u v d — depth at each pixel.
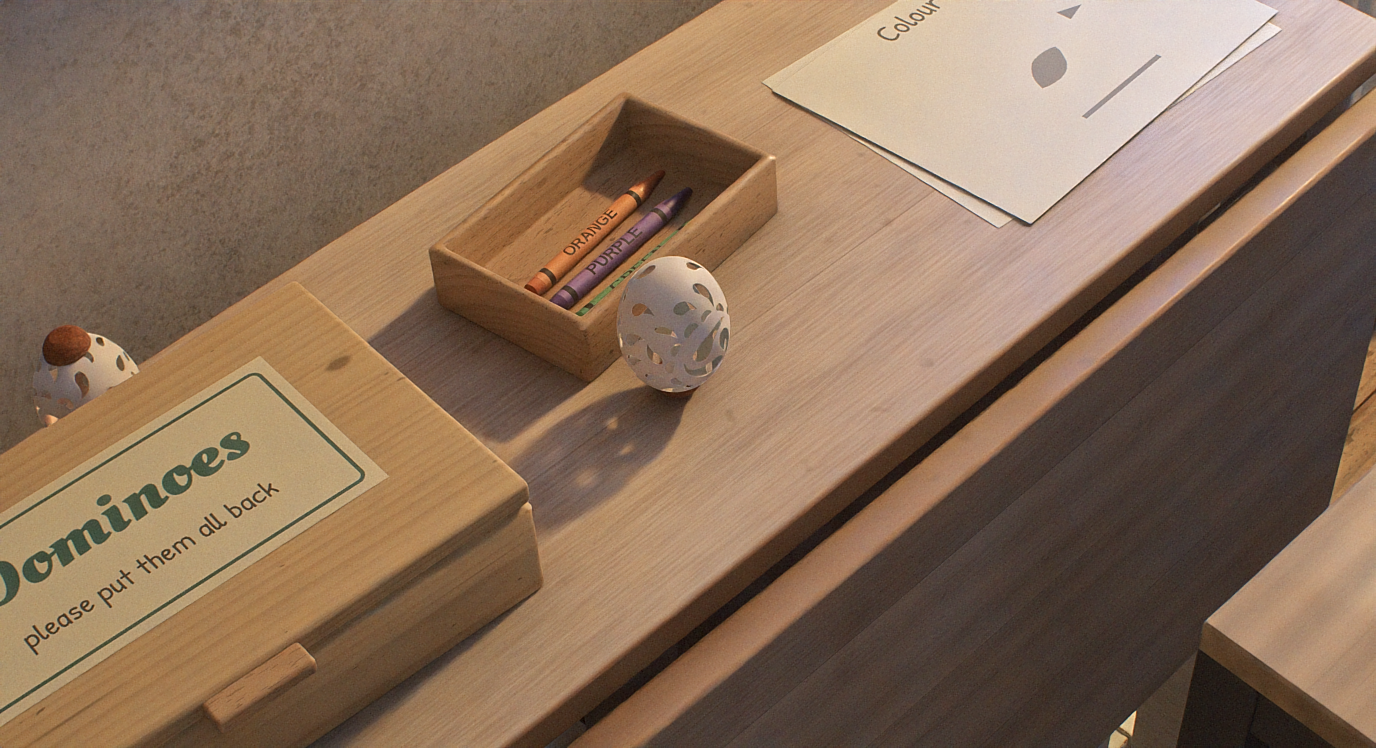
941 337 0.857
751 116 0.963
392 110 0.988
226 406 0.769
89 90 0.851
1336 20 0.996
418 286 0.895
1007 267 0.884
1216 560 1.119
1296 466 1.139
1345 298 1.058
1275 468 1.113
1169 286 0.901
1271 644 0.722
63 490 0.744
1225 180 0.925
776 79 0.981
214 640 0.694
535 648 0.758
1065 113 0.951
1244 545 1.142
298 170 0.963
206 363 0.786
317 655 0.707
